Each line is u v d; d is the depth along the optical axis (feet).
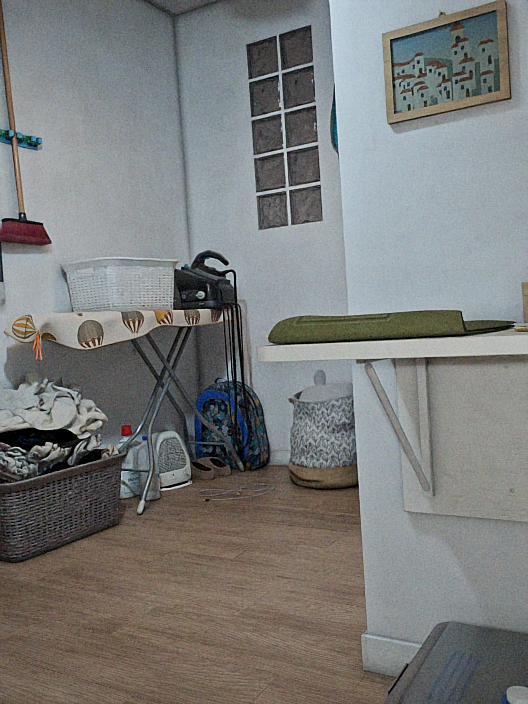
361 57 4.604
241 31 11.783
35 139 9.353
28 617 6.192
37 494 7.840
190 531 8.476
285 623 5.723
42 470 8.178
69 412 8.582
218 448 11.980
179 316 10.021
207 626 5.765
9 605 6.500
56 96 9.936
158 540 8.193
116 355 10.846
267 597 6.287
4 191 9.080
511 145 4.163
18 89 9.341
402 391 4.570
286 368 11.813
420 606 4.674
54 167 9.855
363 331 2.905
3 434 8.292
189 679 4.917
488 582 4.426
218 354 12.515
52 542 8.077
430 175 4.426
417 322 2.814
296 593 6.337
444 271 4.425
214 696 4.670
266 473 11.426
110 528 8.825
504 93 4.122
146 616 6.046
